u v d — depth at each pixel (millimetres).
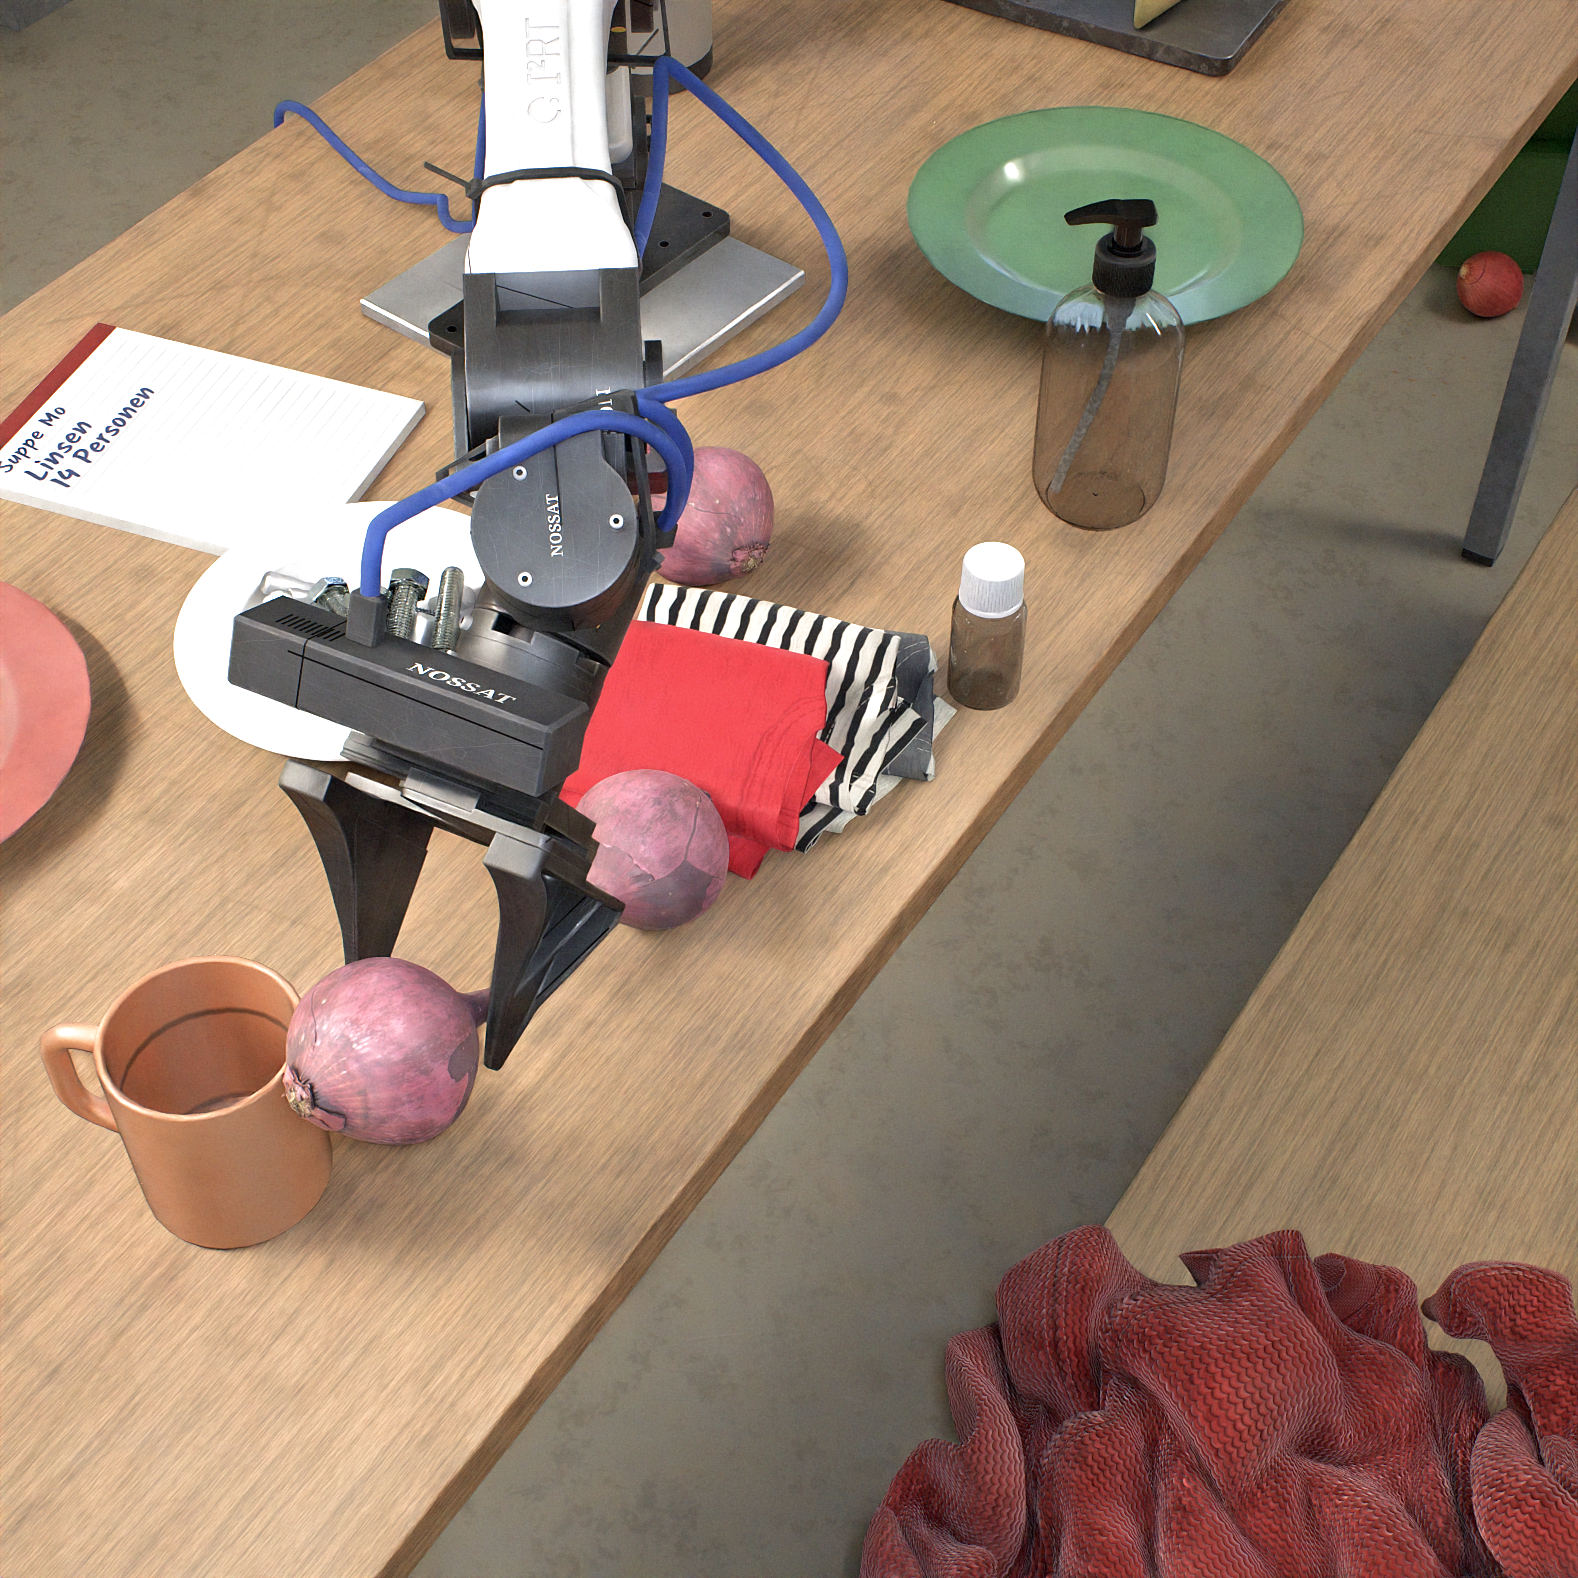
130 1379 935
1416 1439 1177
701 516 1198
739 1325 1803
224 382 1354
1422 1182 1336
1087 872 2113
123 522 1273
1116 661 1242
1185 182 1496
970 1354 1222
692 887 1052
